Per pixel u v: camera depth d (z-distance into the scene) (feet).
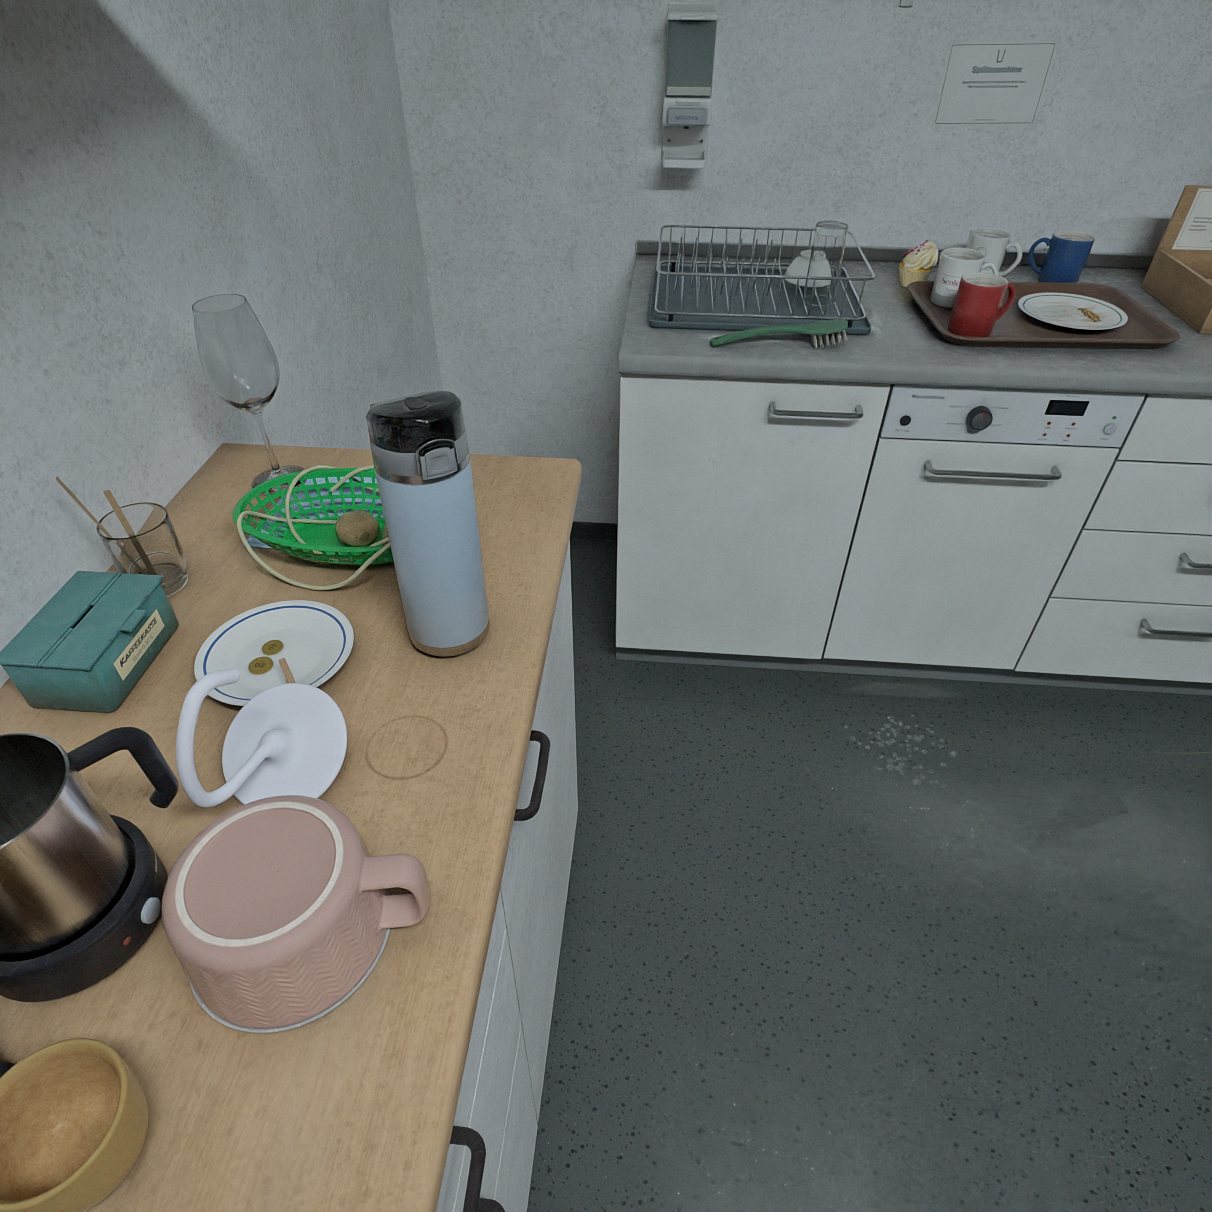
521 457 3.486
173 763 2.208
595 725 6.156
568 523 3.140
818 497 5.283
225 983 1.554
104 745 1.671
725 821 5.497
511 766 2.209
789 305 5.053
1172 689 6.391
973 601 5.738
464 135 5.755
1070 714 6.250
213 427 3.504
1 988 1.658
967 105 5.374
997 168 5.604
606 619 7.099
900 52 5.221
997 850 5.327
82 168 2.645
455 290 6.495
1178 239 5.361
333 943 1.622
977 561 5.508
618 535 5.625
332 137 4.542
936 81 5.306
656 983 4.652
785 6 5.116
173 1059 1.631
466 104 5.626
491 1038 2.376
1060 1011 4.536
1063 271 5.510
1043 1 4.990
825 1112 4.147
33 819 1.818
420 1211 1.446
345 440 4.975
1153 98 5.265
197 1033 1.669
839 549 5.541
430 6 5.275
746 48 5.277
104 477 2.834
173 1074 1.610
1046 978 4.678
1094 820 5.508
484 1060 2.280
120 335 2.875
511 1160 2.961
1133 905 5.029
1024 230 5.846
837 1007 4.551
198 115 3.266
